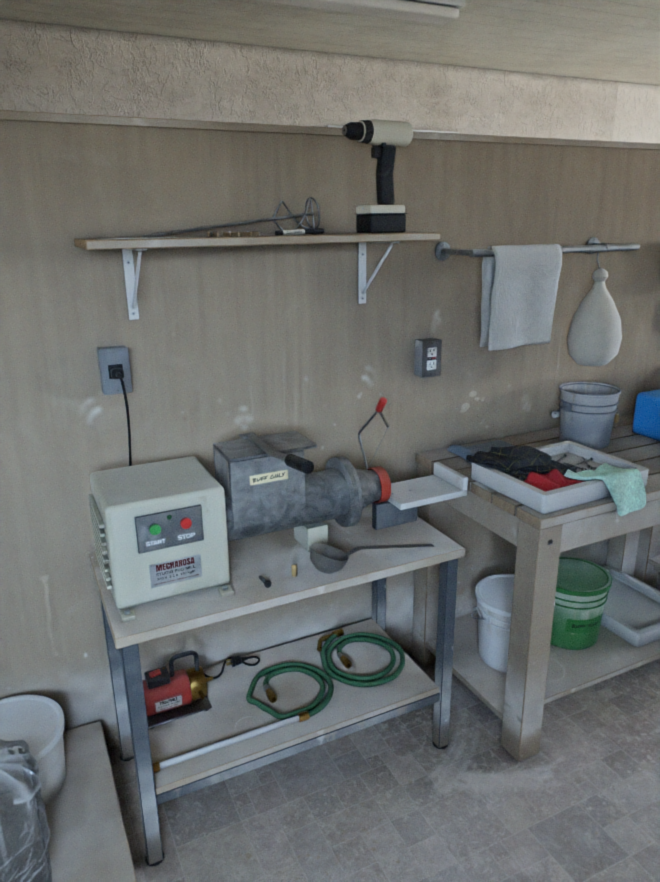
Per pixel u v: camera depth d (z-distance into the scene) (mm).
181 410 1836
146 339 1743
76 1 3163
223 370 1857
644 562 2814
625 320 2483
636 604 2528
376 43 3973
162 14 3372
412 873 1639
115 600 1525
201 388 1844
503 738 2016
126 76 3737
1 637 1793
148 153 1623
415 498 1904
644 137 5474
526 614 1832
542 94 4940
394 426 2161
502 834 1739
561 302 2324
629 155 2275
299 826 1769
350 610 2293
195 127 1649
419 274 2046
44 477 1727
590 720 2128
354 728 1850
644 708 2177
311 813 1807
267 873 1643
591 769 1940
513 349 2289
